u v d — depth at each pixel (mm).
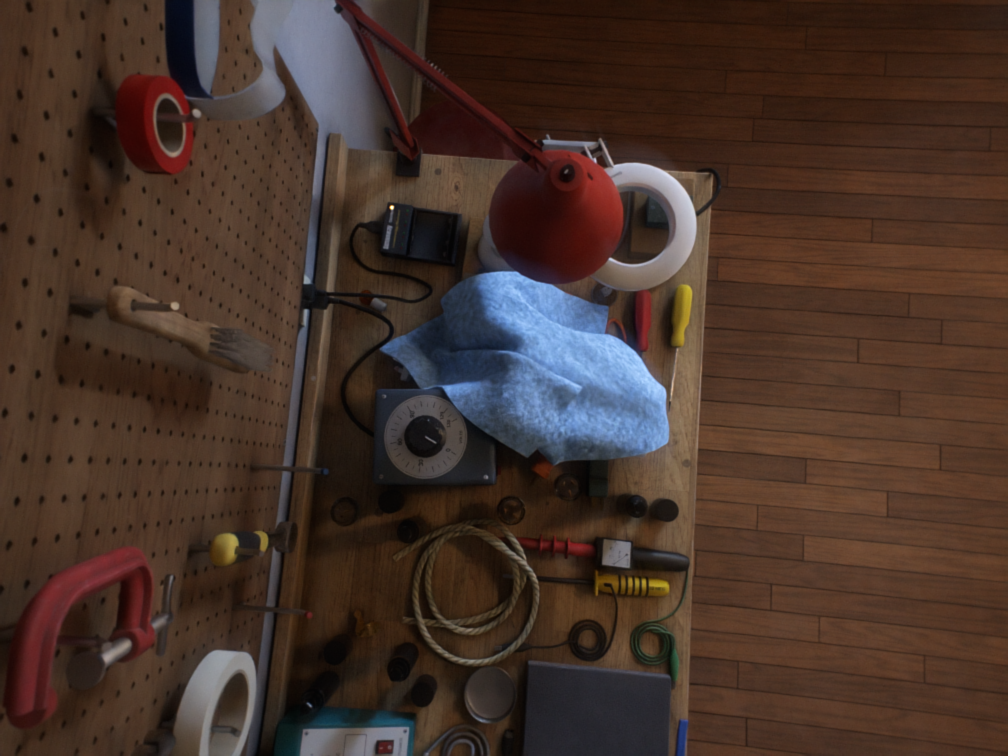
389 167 1332
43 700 489
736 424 2051
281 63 957
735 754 1964
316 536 1265
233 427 880
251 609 928
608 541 1226
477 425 1139
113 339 615
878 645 1987
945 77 2145
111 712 670
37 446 533
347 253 1316
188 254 734
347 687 1239
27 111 502
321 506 1270
